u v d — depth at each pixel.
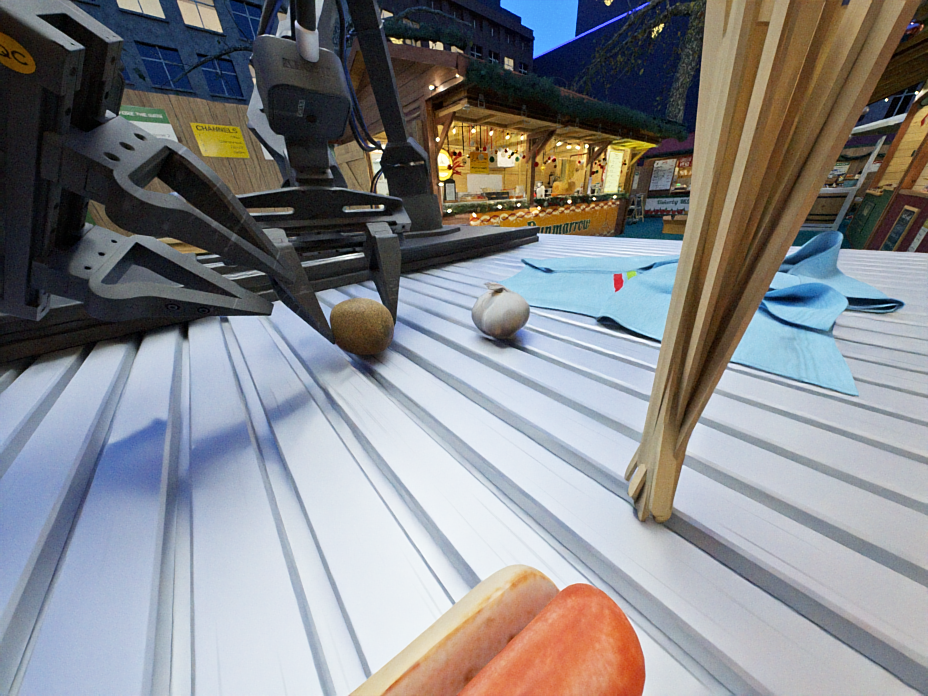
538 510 0.113
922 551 0.092
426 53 2.484
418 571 0.094
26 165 0.103
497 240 0.654
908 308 0.260
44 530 0.114
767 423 0.144
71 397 0.198
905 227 2.551
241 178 2.310
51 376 0.227
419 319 0.297
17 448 0.165
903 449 0.128
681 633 0.081
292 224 0.214
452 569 0.104
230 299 0.178
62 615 0.088
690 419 0.080
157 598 0.092
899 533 0.097
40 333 0.265
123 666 0.078
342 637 0.089
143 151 0.122
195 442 0.153
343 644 0.088
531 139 4.248
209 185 0.144
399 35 2.779
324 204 0.230
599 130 4.394
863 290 0.280
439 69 2.706
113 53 0.106
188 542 0.117
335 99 0.170
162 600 0.094
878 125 6.767
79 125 0.115
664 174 10.534
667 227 7.048
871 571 0.088
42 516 0.119
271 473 0.146
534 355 0.229
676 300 0.075
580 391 0.175
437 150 3.291
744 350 0.199
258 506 0.118
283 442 0.149
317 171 0.217
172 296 0.157
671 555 0.094
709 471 0.127
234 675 0.075
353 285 0.439
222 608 0.088
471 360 0.216
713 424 0.150
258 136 0.250
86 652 0.080
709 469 0.126
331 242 0.249
